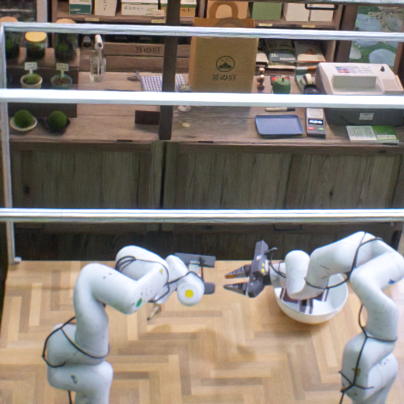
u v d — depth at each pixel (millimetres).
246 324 3145
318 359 3047
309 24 5507
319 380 2973
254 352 3046
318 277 2722
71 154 3931
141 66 5560
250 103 2537
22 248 4193
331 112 4135
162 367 2956
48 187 4001
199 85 4198
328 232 4316
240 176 4086
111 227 4132
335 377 2990
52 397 2811
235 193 4129
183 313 3159
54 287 3195
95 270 2417
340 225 4276
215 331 3106
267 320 3170
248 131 4074
